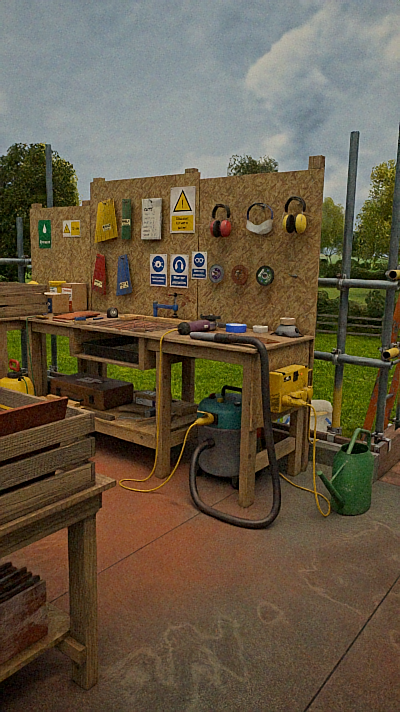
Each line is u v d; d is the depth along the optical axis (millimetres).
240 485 2669
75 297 3947
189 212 3371
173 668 1629
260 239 3096
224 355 2632
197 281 3408
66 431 1326
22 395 1555
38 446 1264
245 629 1806
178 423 3191
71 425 1337
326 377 16894
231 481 2991
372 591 2028
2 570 1556
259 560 2217
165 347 2857
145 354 2937
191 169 3339
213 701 1513
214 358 2671
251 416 2576
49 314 3734
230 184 3169
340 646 1738
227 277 3266
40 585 1487
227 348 2573
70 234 4068
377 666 1652
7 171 46213
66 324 3270
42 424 1295
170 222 3473
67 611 1876
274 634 1786
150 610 1892
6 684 1555
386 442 3112
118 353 3112
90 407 3485
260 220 3080
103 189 3803
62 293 3924
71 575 1509
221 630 1799
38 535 1314
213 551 2276
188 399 3593
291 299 3026
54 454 1305
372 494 2861
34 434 1251
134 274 3728
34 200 44600
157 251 3575
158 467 2996
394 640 1767
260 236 3093
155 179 3507
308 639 1766
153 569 2137
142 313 3729
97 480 1460
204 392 14763
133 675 1599
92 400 3443
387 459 3155
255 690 1554
